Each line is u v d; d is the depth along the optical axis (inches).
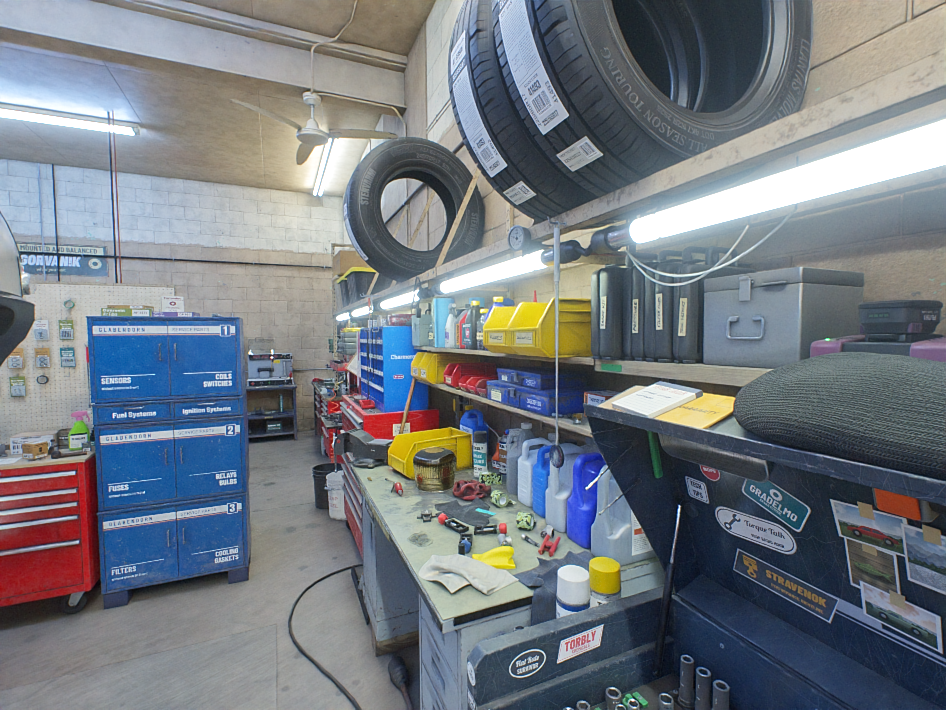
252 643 95.39
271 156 240.92
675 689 33.27
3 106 183.99
